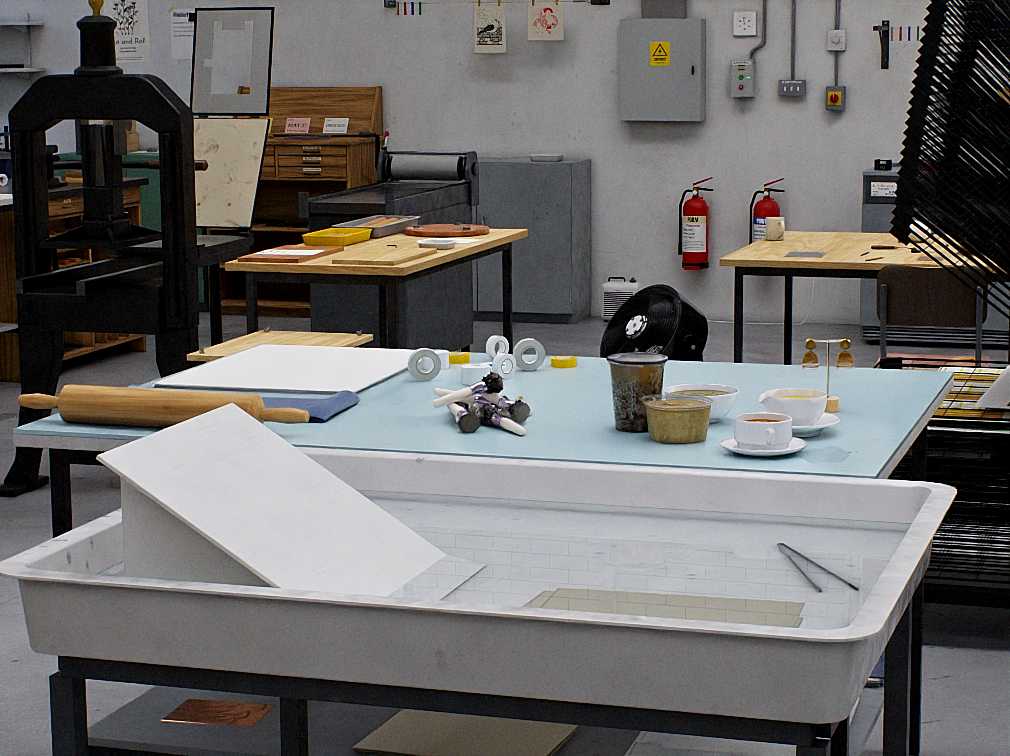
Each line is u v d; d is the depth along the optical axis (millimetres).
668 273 12373
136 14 13147
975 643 5887
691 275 12333
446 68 12594
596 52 12304
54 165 7878
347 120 12686
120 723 4515
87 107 7571
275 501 3352
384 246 7795
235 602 3087
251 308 7364
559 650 2949
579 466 3896
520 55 12445
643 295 9058
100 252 11288
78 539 3378
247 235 8390
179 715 4560
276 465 3472
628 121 12309
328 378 4835
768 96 12041
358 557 3335
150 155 12784
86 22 7511
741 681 2878
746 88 11982
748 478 3795
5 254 10277
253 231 13104
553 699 2972
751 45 12027
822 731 2930
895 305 7696
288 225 12662
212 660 3123
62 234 7590
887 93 11838
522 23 12412
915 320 7687
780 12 11950
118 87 7522
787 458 3950
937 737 5119
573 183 12082
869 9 11799
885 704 3712
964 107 5907
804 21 11917
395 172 10968
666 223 12332
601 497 3878
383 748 4305
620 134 12335
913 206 6092
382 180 11038
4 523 7420
